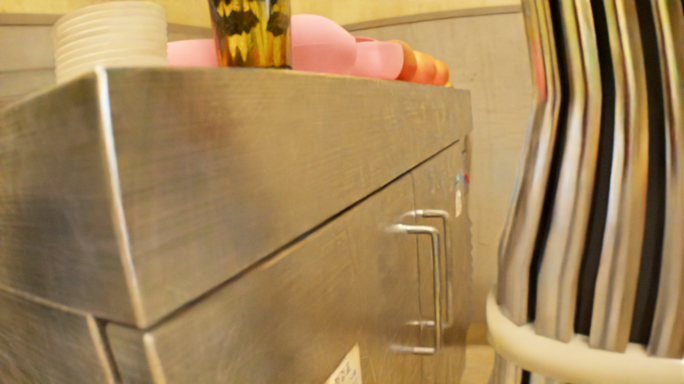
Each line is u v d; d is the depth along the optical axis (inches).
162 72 7.70
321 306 13.82
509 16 47.13
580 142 10.18
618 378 9.04
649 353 8.59
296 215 12.22
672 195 8.31
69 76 11.43
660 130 9.21
